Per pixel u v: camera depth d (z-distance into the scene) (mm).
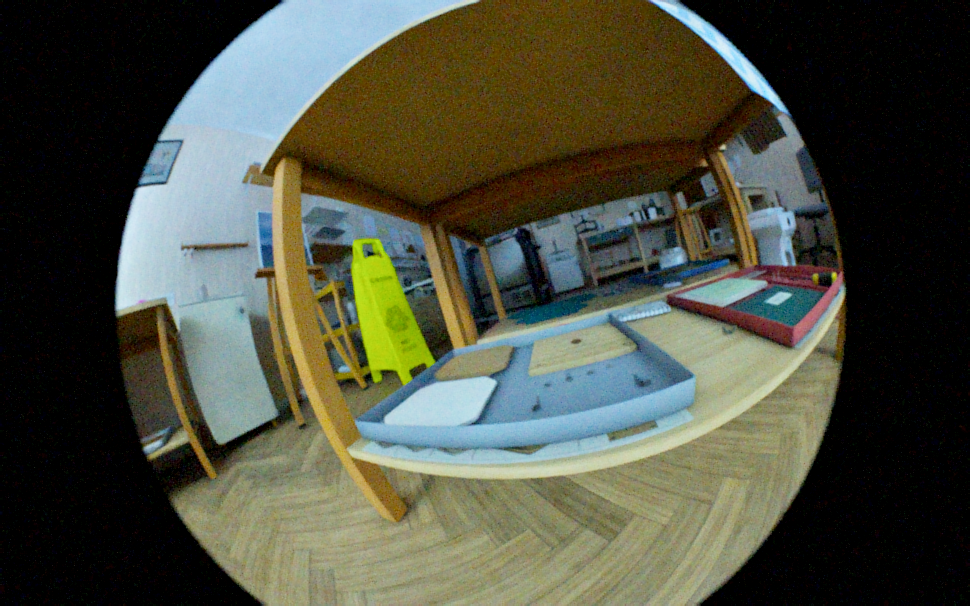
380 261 1346
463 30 134
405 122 315
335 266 1951
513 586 131
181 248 428
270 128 975
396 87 221
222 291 819
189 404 370
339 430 274
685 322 342
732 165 1003
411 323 1368
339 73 148
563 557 162
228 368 615
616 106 324
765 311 158
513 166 611
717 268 652
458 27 127
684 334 299
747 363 133
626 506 205
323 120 219
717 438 203
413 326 1371
